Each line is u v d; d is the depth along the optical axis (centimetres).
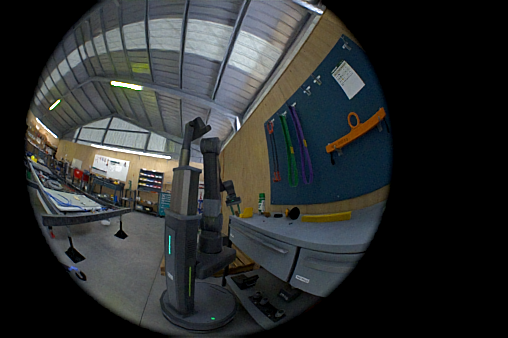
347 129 33.9
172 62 203.7
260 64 157.0
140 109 426.0
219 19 99.7
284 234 34.8
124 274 47.2
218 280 75.6
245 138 203.4
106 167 400.7
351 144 31.0
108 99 397.2
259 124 159.2
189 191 45.4
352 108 26.7
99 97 373.2
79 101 302.0
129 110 463.7
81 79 213.5
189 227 39.4
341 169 38.4
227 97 260.0
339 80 31.3
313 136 66.7
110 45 139.5
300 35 62.8
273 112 126.0
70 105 270.7
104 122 493.5
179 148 538.7
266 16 69.4
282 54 115.4
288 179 82.9
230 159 270.4
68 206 54.3
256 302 24.8
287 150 90.5
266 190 124.0
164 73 237.4
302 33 57.7
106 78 254.3
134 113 466.8
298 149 83.3
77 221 45.7
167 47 167.5
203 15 96.8
